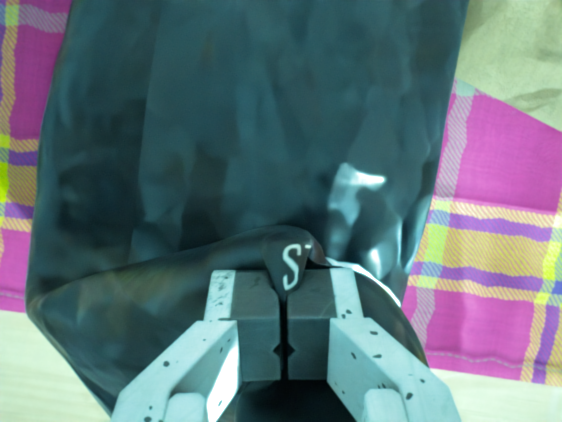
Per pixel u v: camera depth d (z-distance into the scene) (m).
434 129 0.160
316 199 0.166
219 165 0.167
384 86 0.157
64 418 0.197
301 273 0.100
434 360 0.193
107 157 0.163
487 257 0.188
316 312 0.094
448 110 0.181
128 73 0.158
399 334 0.113
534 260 0.189
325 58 0.159
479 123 0.182
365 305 0.113
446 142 0.183
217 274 0.103
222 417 0.141
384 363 0.082
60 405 0.196
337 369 0.095
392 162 0.159
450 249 0.188
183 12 0.158
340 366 0.094
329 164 0.162
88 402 0.196
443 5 0.157
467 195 0.185
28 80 0.178
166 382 0.078
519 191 0.185
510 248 0.188
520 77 0.178
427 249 0.188
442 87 0.159
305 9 0.159
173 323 0.120
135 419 0.073
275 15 0.159
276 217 0.170
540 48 0.177
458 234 0.187
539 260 0.189
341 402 0.103
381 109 0.158
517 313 0.191
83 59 0.157
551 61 0.178
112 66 0.157
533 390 0.197
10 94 0.179
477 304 0.191
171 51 0.158
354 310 0.094
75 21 0.158
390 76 0.157
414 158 0.159
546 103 0.179
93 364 0.138
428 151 0.160
